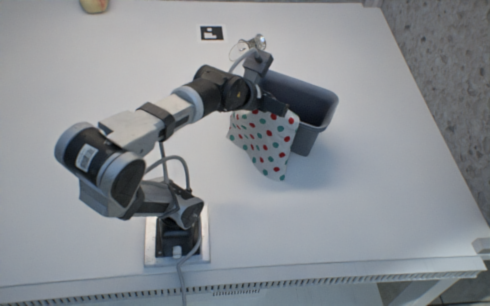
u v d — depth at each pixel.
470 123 1.051
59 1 1.375
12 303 0.826
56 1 1.374
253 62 0.788
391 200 1.023
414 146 1.132
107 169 0.502
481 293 1.842
